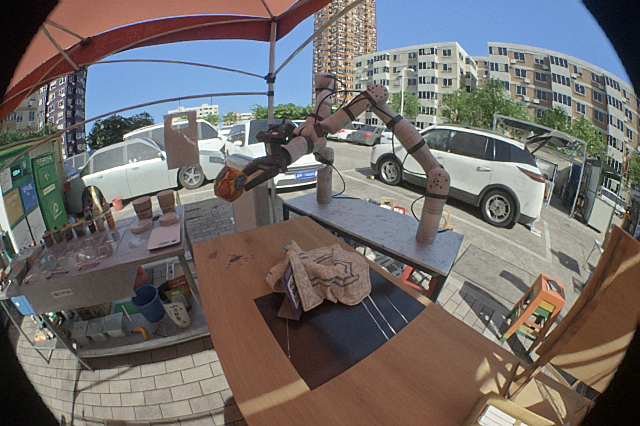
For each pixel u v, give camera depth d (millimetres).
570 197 4089
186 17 761
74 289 446
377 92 693
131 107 816
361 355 373
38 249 409
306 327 446
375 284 587
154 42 730
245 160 1008
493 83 8230
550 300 704
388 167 4740
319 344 402
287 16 993
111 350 634
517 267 1796
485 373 263
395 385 296
